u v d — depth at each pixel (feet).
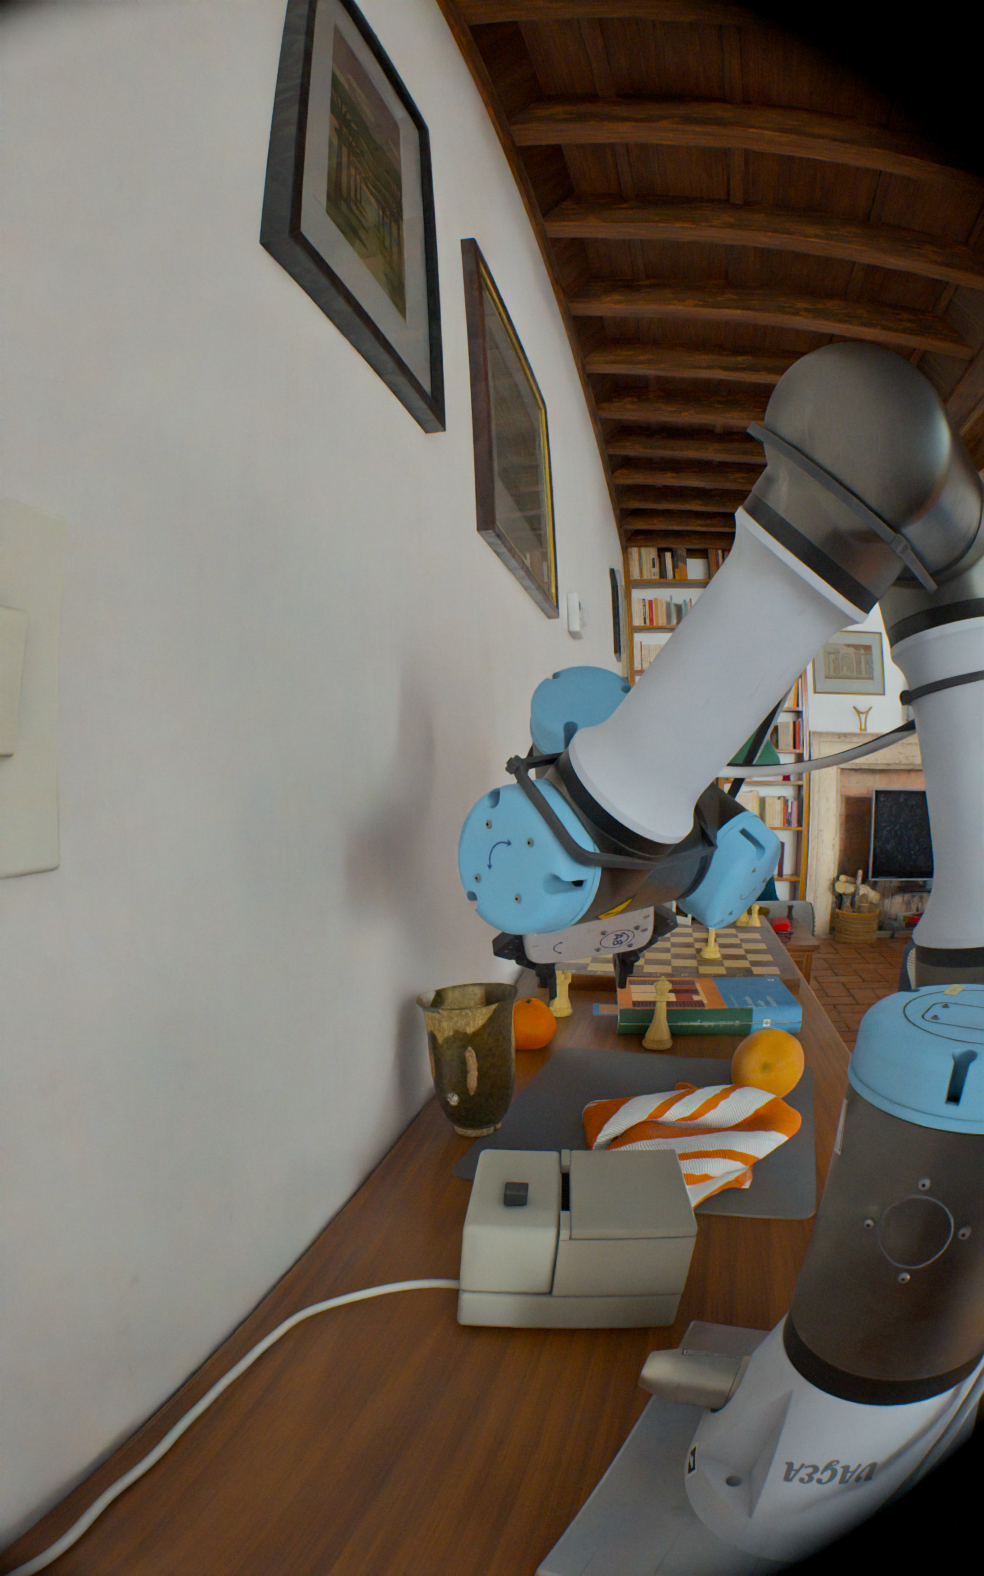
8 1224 0.720
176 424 1.025
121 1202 0.917
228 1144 1.186
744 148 3.618
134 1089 0.966
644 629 16.296
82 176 0.740
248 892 1.265
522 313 4.207
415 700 2.080
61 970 0.848
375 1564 0.605
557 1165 1.332
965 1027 0.568
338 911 1.612
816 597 0.763
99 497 0.886
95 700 0.906
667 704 0.922
